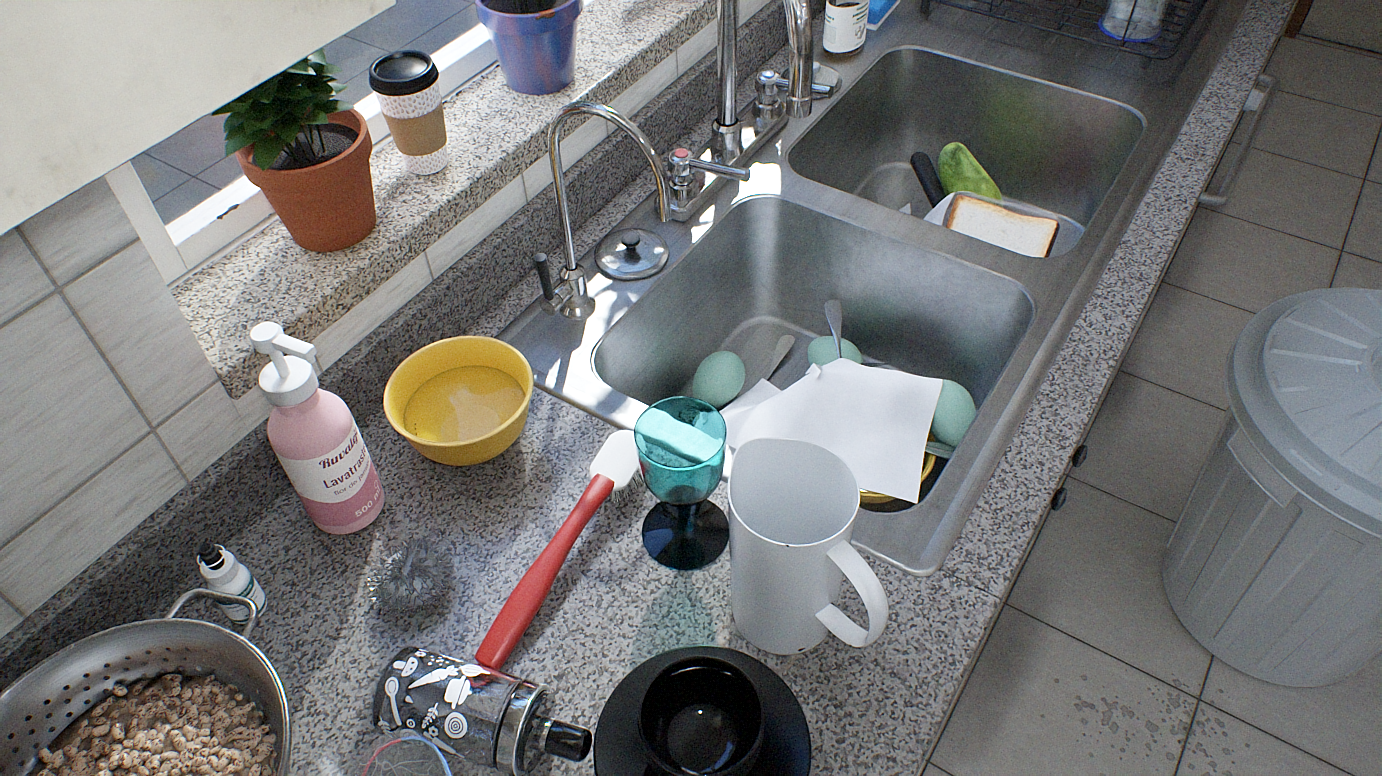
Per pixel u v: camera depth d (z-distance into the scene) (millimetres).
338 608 825
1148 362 2231
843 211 1165
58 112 304
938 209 1283
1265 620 1593
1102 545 1909
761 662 761
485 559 855
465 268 1008
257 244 915
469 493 902
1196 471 2023
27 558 728
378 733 752
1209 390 2170
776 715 737
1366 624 1491
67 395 703
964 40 1425
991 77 1384
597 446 936
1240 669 1715
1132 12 1315
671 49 1191
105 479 758
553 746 701
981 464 907
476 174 981
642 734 671
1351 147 2766
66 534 748
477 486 908
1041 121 1382
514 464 924
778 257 1248
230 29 342
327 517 850
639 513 883
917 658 784
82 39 302
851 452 1069
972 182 1365
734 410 1180
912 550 848
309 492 824
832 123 1342
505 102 1069
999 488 893
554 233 1118
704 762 713
